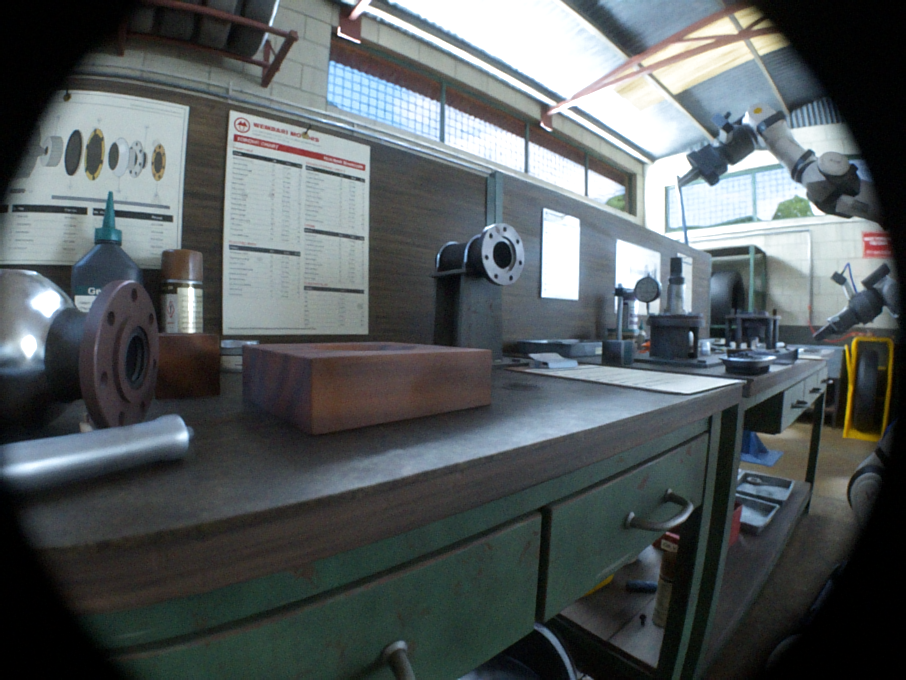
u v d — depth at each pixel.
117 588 0.144
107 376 0.245
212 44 2.051
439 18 3.000
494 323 0.823
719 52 3.345
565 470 0.328
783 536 1.387
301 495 0.195
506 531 0.322
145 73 2.058
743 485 1.918
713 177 0.967
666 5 2.830
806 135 3.945
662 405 0.436
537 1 2.863
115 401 0.256
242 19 1.893
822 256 3.957
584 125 4.639
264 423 0.333
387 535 0.225
